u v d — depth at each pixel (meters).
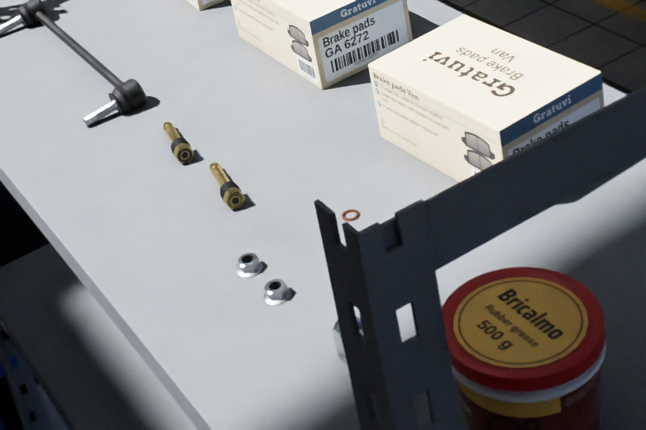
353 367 0.615
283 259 1.074
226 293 1.050
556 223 1.051
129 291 1.076
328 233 0.578
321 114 1.263
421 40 1.193
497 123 1.050
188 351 0.998
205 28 1.473
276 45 1.359
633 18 3.900
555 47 3.833
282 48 1.348
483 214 0.590
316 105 1.279
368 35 1.312
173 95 1.350
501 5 4.122
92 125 1.327
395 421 0.597
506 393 0.794
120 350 1.605
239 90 1.334
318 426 0.905
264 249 1.091
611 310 0.953
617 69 3.667
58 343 1.640
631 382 0.890
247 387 0.952
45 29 1.549
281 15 1.319
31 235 2.582
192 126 1.288
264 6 1.347
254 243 1.101
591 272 0.993
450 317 0.840
